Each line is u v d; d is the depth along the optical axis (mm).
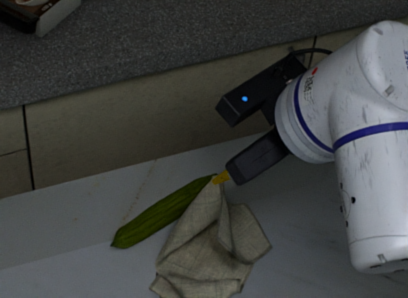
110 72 1249
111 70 1247
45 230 1243
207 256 1231
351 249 807
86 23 1288
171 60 1282
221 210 1115
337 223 1292
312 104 871
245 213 1269
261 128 1572
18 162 1378
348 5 1363
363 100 813
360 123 810
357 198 800
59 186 1296
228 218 1155
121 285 1195
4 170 1379
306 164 1361
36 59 1232
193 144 1528
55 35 1266
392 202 779
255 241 1247
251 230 1256
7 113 1285
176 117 1453
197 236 1252
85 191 1294
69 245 1231
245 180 969
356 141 809
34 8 1238
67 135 1377
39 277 1191
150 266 1219
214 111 1481
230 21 1315
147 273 1211
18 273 1192
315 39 1446
